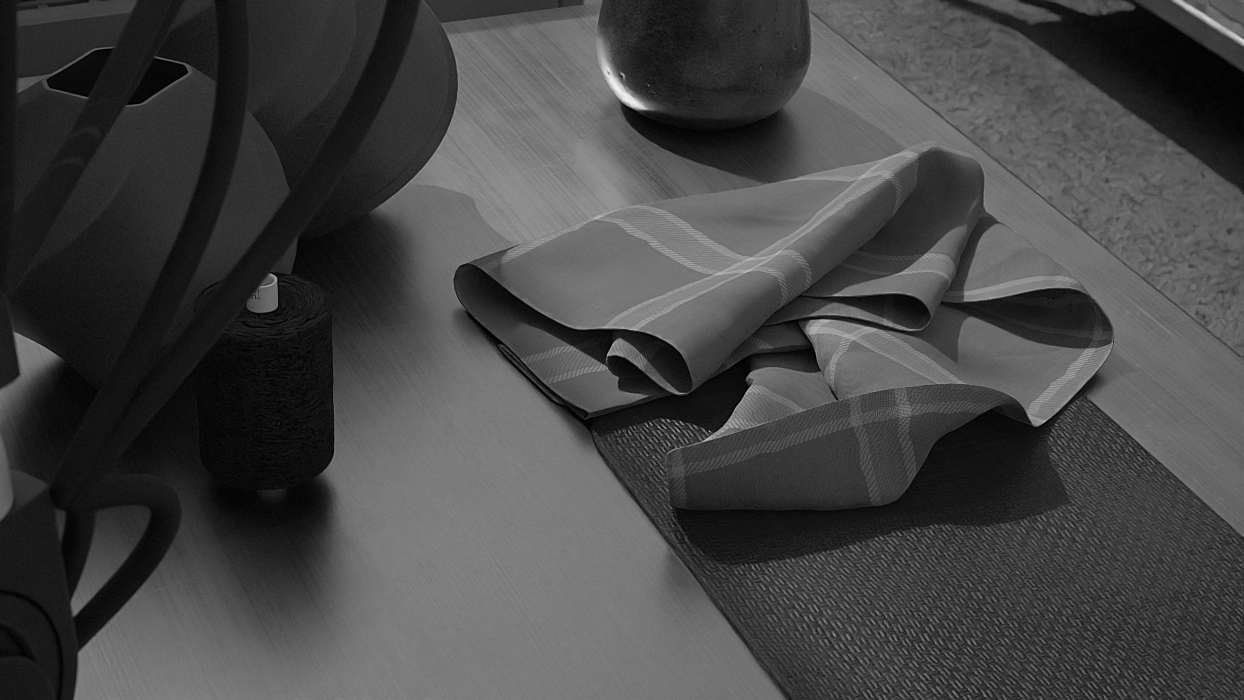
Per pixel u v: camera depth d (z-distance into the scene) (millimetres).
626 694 637
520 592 673
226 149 401
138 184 699
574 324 782
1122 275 851
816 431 703
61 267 699
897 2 3409
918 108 965
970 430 754
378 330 794
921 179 845
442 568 681
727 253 816
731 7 901
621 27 920
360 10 800
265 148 729
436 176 893
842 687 640
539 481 722
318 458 701
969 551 697
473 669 643
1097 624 670
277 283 698
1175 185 2942
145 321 413
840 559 691
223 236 712
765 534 700
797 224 829
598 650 652
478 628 658
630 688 639
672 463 688
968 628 665
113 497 429
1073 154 3005
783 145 930
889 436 710
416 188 884
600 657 650
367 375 770
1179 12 2880
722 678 644
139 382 419
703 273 804
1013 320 817
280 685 633
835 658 651
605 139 927
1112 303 833
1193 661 657
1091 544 703
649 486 719
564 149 918
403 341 789
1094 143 3035
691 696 637
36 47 1057
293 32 791
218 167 403
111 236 699
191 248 409
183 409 747
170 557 680
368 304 809
